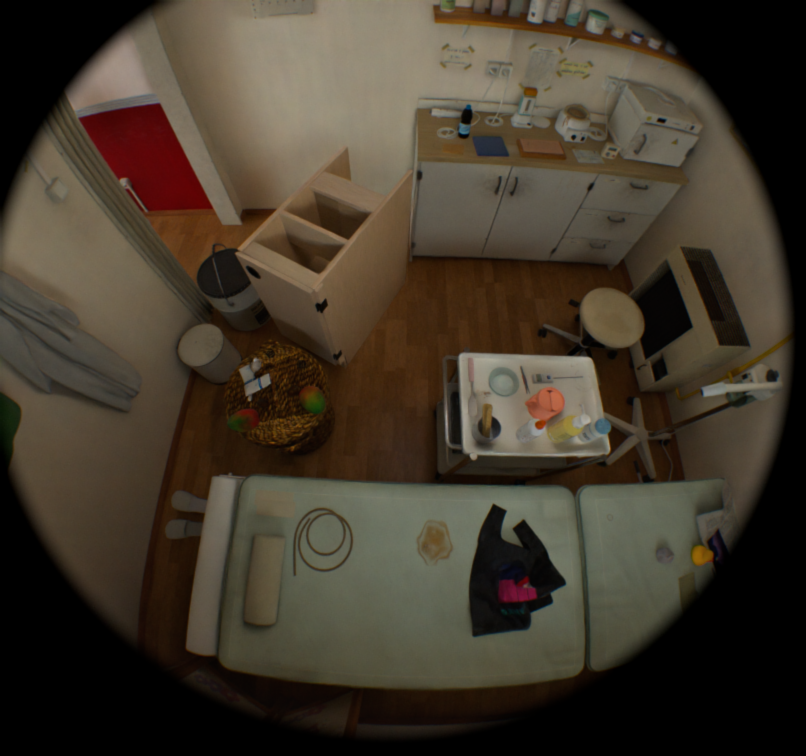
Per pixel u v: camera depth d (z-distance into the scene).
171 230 2.594
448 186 1.846
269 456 1.849
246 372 1.492
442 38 1.565
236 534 1.100
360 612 0.991
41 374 0.971
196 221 2.631
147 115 1.919
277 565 0.993
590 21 1.320
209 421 1.932
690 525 1.076
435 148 1.698
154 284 1.660
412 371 2.071
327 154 2.193
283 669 0.912
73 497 1.153
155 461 1.686
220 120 1.978
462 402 1.141
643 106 1.487
